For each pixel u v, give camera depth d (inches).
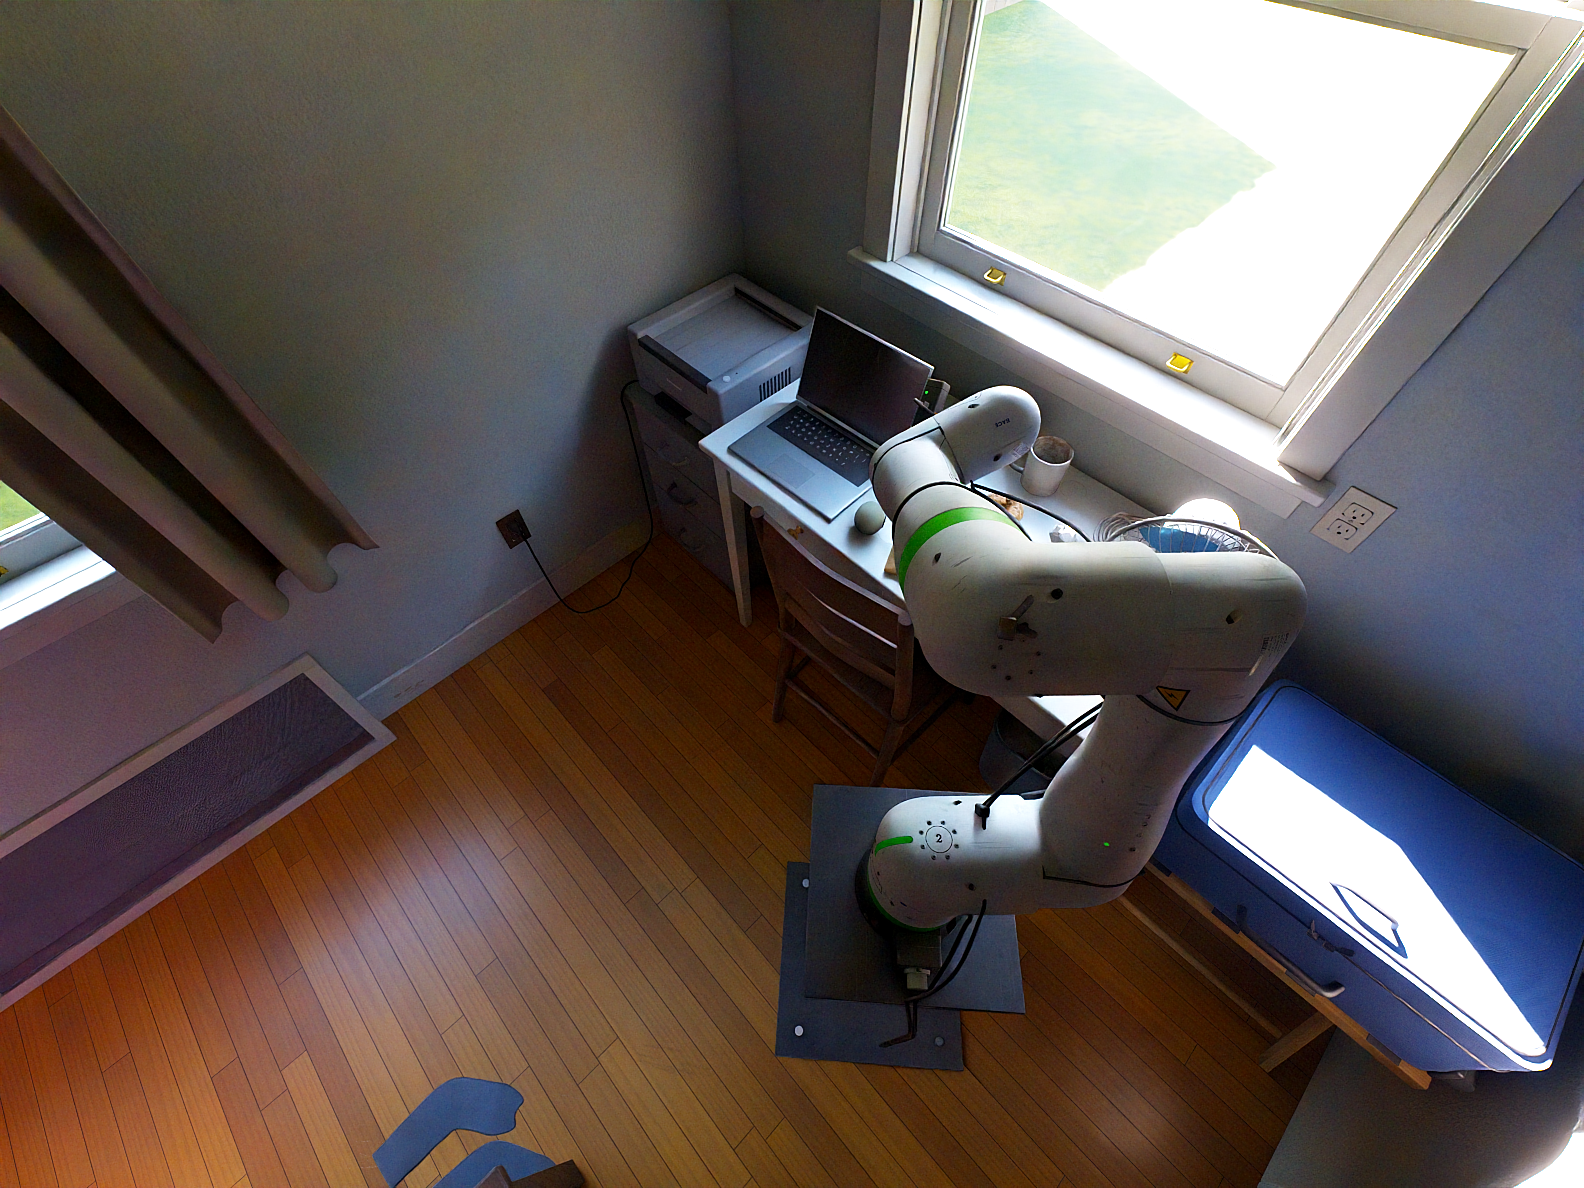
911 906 31.29
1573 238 30.82
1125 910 64.93
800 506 55.50
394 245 50.49
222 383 44.03
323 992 61.85
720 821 70.24
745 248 73.97
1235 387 47.86
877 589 54.15
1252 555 21.03
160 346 42.81
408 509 64.29
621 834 69.61
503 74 48.90
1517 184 30.67
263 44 39.69
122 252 36.92
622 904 65.80
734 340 66.86
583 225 59.77
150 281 38.30
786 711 77.26
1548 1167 35.61
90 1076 58.46
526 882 67.06
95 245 37.63
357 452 57.70
